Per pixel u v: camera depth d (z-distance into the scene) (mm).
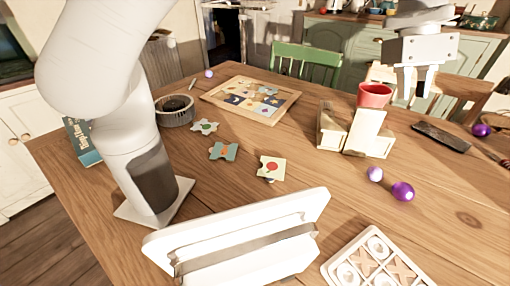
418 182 487
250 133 633
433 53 345
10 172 1076
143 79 315
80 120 607
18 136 1052
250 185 474
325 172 509
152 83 1775
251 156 551
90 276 931
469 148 588
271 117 685
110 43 208
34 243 1042
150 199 376
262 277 262
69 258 989
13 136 1038
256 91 844
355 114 488
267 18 2518
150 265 341
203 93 846
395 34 1602
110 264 341
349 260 344
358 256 350
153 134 334
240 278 235
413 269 335
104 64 217
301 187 471
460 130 658
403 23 320
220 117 703
